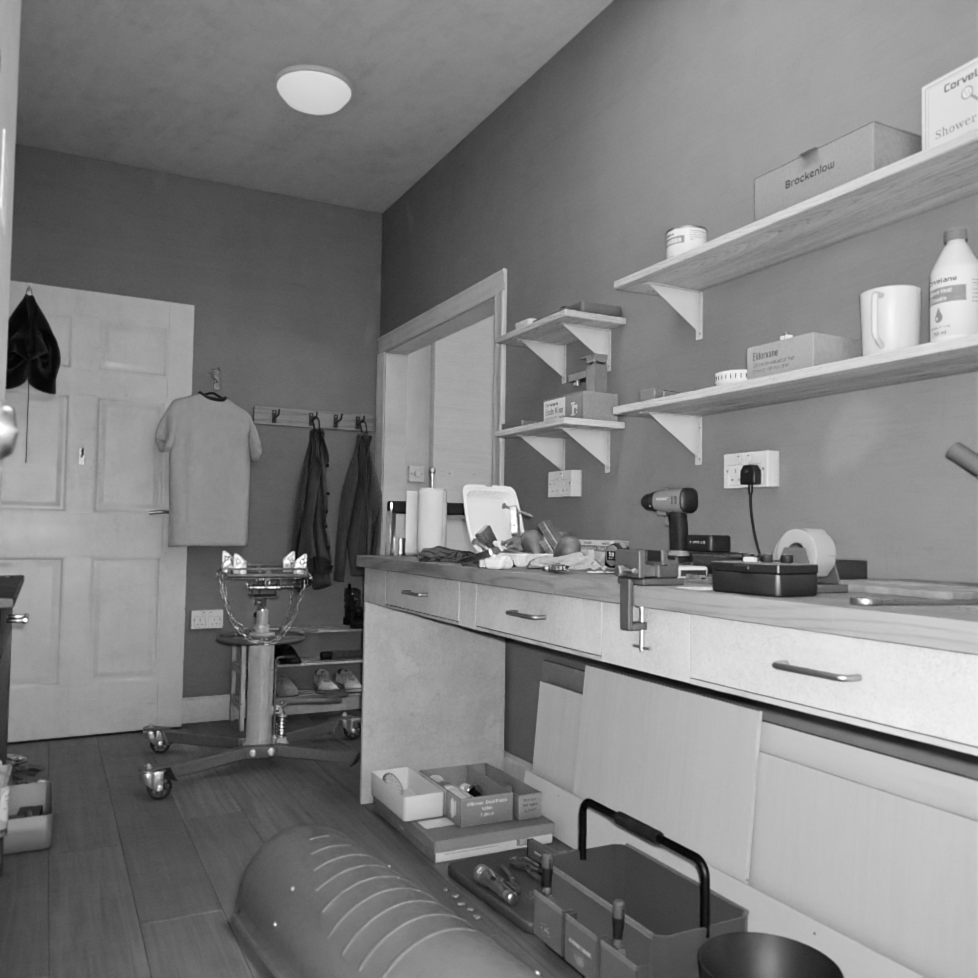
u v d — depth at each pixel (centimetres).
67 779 315.5
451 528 468.4
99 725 381.0
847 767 182.0
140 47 304.8
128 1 278.1
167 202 412.5
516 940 197.3
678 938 161.0
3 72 78.2
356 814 282.2
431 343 425.8
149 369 396.2
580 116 288.5
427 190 406.7
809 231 184.2
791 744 195.9
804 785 187.8
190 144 382.0
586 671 264.4
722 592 140.3
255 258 430.8
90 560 381.3
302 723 411.2
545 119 309.4
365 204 449.6
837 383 176.5
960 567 163.2
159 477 397.0
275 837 130.5
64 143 383.0
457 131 365.4
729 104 224.2
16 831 244.0
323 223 447.3
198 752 355.8
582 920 181.4
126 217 404.0
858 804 175.2
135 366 393.1
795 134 203.6
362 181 419.8
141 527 391.9
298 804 291.3
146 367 395.4
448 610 234.5
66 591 376.3
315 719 420.2
